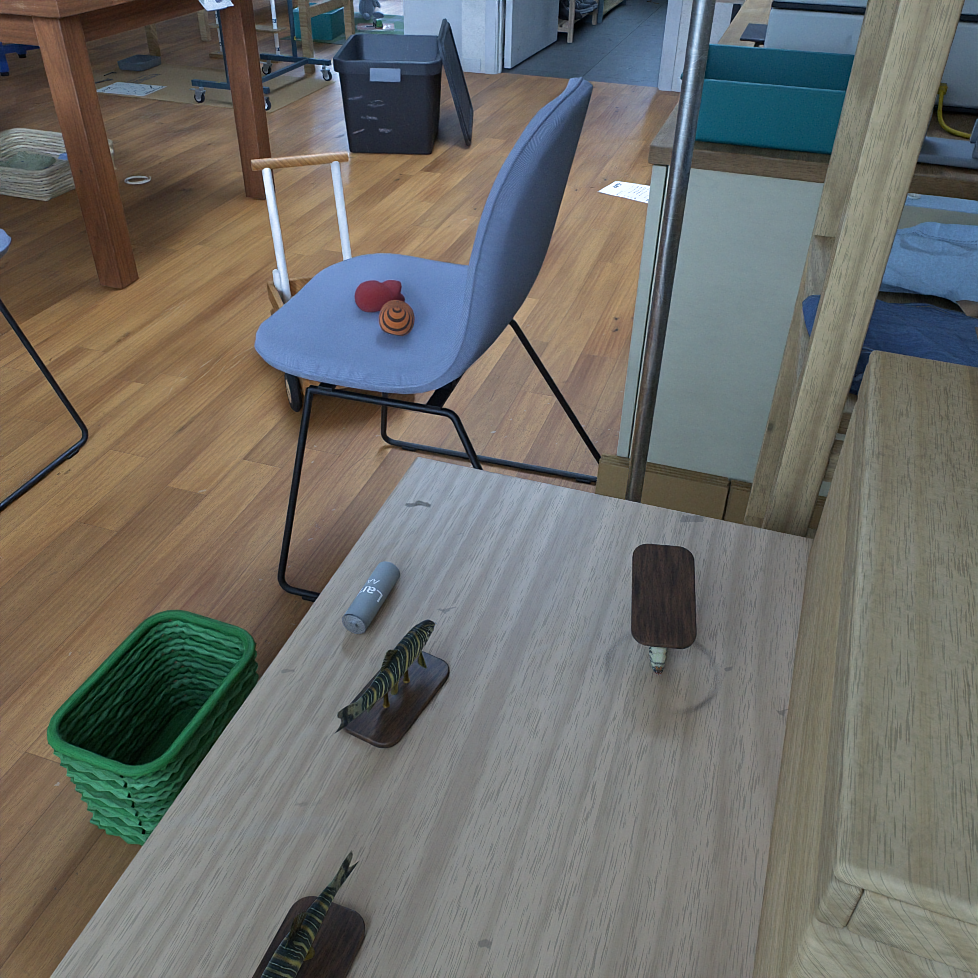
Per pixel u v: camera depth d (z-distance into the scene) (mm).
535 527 591
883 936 252
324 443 2008
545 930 377
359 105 3604
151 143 3790
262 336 1422
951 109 1259
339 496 1853
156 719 1341
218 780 433
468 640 509
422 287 1594
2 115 4093
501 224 1159
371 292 1483
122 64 4810
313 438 2023
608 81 4835
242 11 2900
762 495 1073
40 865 1195
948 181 1041
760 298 1195
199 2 2736
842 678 311
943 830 252
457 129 4042
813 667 403
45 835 1230
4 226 3011
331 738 454
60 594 1607
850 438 481
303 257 2846
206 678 1356
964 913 235
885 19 769
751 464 1340
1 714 1393
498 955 369
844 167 844
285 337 1416
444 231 3046
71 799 1275
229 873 395
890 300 765
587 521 597
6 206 3162
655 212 1177
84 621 1555
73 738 1180
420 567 558
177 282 2679
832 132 1078
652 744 454
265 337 1416
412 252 2895
